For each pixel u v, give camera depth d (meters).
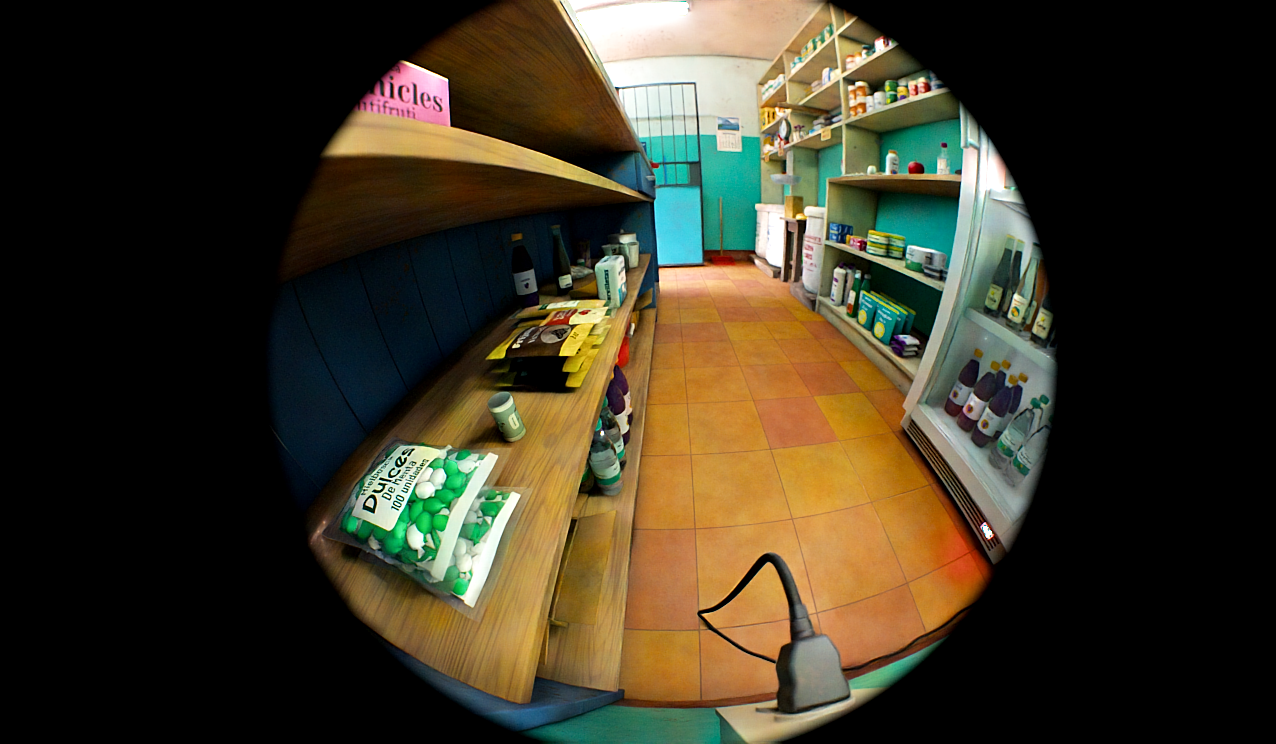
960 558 0.368
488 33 0.124
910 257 0.844
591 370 0.489
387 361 0.400
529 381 0.442
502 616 0.156
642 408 0.908
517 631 0.147
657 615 0.444
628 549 0.508
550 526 0.239
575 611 0.320
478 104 0.261
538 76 0.235
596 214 1.420
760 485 0.717
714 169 2.782
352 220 0.114
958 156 0.645
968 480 0.434
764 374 1.183
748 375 1.186
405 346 0.450
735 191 2.901
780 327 1.587
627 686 0.312
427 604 0.147
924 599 0.332
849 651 0.304
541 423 0.374
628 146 0.733
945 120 0.622
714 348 1.409
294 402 0.200
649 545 0.593
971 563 0.342
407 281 0.445
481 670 0.111
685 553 0.570
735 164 2.733
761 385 1.118
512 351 0.417
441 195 0.164
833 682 0.055
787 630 0.380
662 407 1.045
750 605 0.443
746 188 2.872
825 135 1.350
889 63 0.654
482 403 0.418
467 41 0.124
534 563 0.204
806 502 0.645
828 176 1.848
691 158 2.728
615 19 1.335
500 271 0.819
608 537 0.420
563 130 0.488
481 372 0.507
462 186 0.160
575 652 0.319
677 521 0.648
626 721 0.145
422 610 0.141
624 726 0.128
